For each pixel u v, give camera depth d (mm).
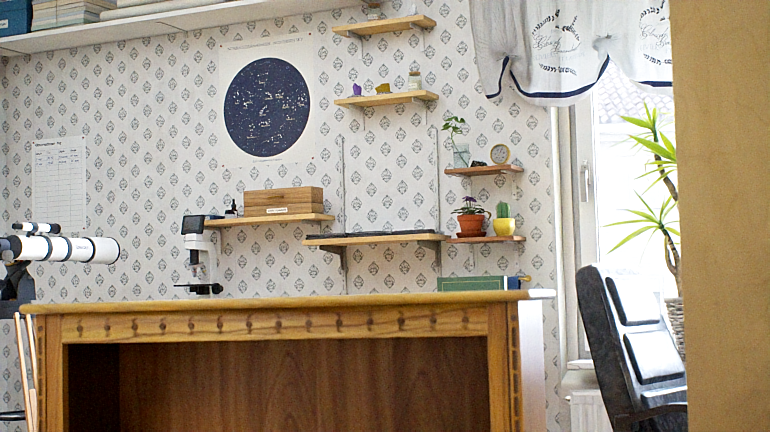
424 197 4340
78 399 2364
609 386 3246
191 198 4779
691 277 2051
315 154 4544
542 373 2314
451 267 4279
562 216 4199
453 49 4323
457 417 2336
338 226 4485
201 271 4561
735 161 2031
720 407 2019
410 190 4366
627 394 3219
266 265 4611
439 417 2346
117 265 4918
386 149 4417
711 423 2024
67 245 4379
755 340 2000
